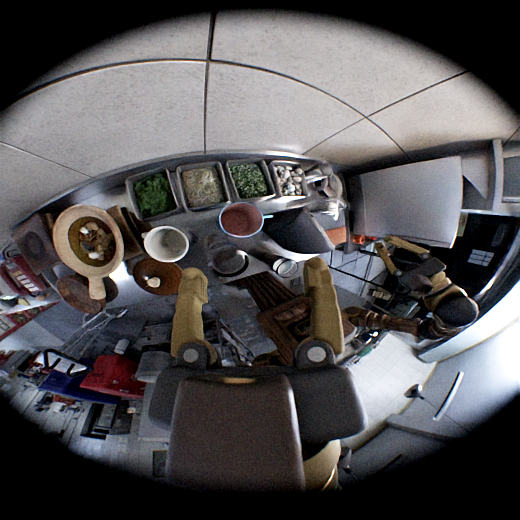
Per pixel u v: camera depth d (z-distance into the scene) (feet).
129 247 0.807
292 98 0.227
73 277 0.560
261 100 0.245
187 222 1.010
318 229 0.995
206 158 0.727
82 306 0.648
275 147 0.781
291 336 1.245
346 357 6.410
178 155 0.599
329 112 0.303
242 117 0.370
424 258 0.406
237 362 3.211
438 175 0.443
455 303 0.198
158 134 0.347
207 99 0.199
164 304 3.890
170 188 0.785
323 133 0.539
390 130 0.322
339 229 1.689
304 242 1.108
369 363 5.029
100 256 0.642
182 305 0.252
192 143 0.540
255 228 0.943
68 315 2.054
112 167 0.440
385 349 5.604
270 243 1.377
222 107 0.269
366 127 0.371
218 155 0.721
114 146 0.280
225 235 1.176
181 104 0.192
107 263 0.649
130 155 0.421
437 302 0.276
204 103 0.222
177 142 0.481
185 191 0.825
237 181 0.938
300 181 1.137
